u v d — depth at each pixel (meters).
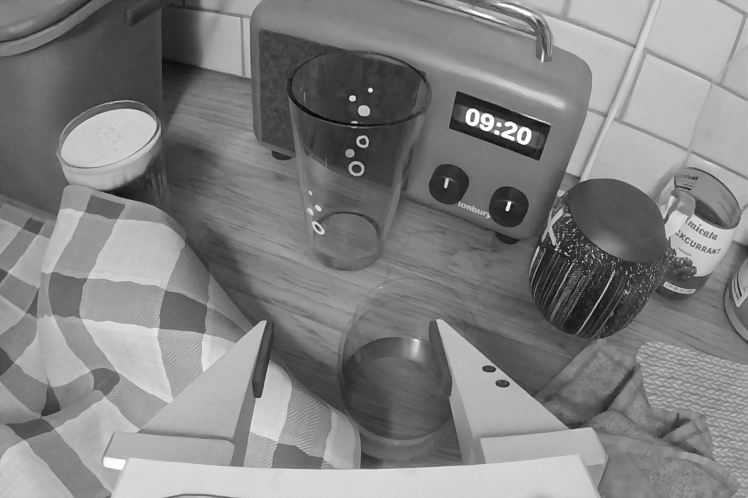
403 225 0.463
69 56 0.330
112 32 0.367
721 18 0.350
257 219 0.454
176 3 0.543
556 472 0.089
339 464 0.262
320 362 0.374
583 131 0.486
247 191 0.474
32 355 0.346
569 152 0.371
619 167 0.496
